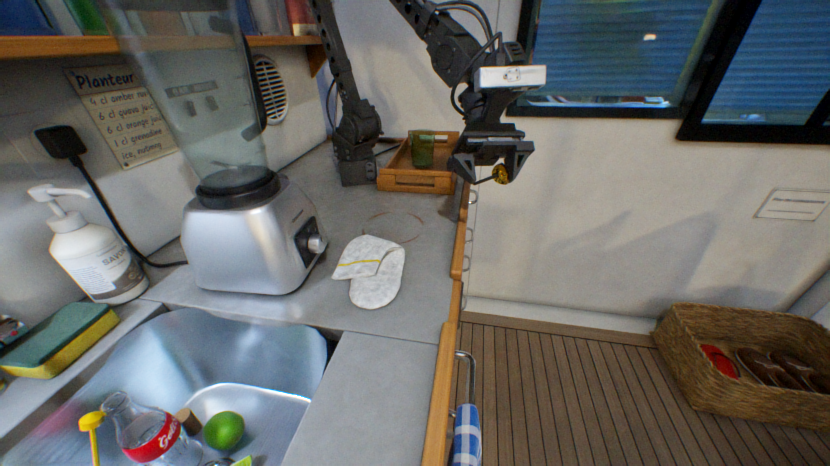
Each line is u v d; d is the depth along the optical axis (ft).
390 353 1.224
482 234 4.822
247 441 1.444
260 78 2.555
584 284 4.976
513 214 4.514
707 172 3.674
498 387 4.160
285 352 1.513
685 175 3.742
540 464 3.404
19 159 1.266
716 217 3.952
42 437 1.100
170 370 1.530
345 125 2.325
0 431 1.012
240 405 1.585
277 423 1.507
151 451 1.148
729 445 3.510
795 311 4.385
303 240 1.520
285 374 1.586
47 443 1.114
